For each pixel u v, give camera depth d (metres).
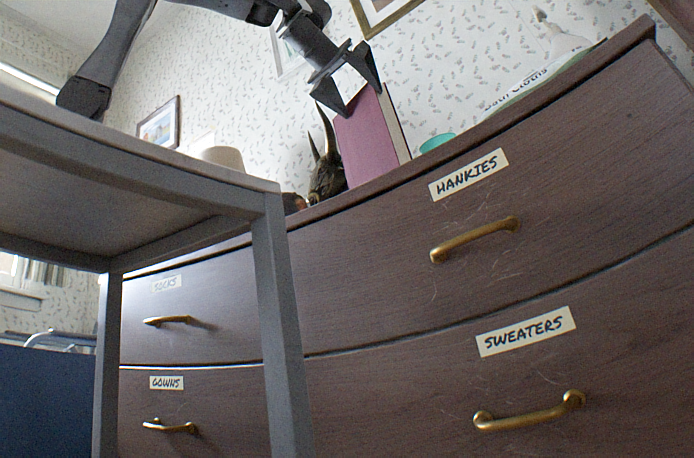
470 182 0.428
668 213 0.247
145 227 0.463
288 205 0.974
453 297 0.367
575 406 0.209
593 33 0.733
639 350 0.206
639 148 0.297
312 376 0.422
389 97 0.728
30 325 1.402
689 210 0.233
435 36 1.077
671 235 0.245
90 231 0.474
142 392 0.592
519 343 0.288
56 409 0.730
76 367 0.843
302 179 1.178
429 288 0.393
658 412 0.167
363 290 0.451
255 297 0.561
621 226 0.277
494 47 0.921
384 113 0.692
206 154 1.219
